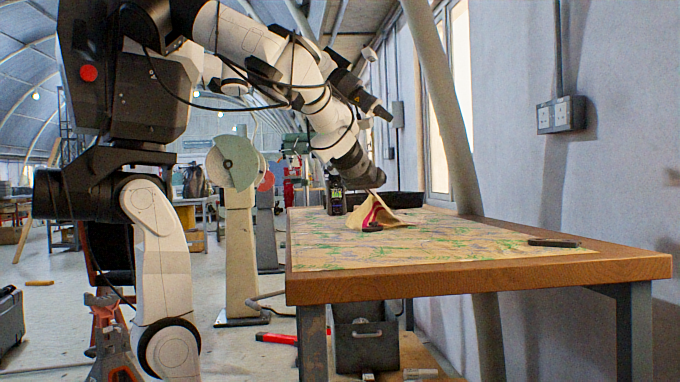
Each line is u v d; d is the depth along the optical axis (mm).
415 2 1577
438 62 1588
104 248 2861
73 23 979
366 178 1270
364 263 811
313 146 1147
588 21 1268
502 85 1795
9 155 16688
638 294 795
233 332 3212
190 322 1138
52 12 11885
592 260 764
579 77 1321
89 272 2893
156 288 1111
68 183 1007
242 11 7632
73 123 1055
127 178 1073
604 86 1218
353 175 1235
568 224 1407
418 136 3023
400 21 3286
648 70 1065
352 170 1220
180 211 7337
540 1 1500
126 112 1027
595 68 1250
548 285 756
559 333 1478
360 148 1208
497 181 1877
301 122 8817
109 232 2834
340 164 1200
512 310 1795
